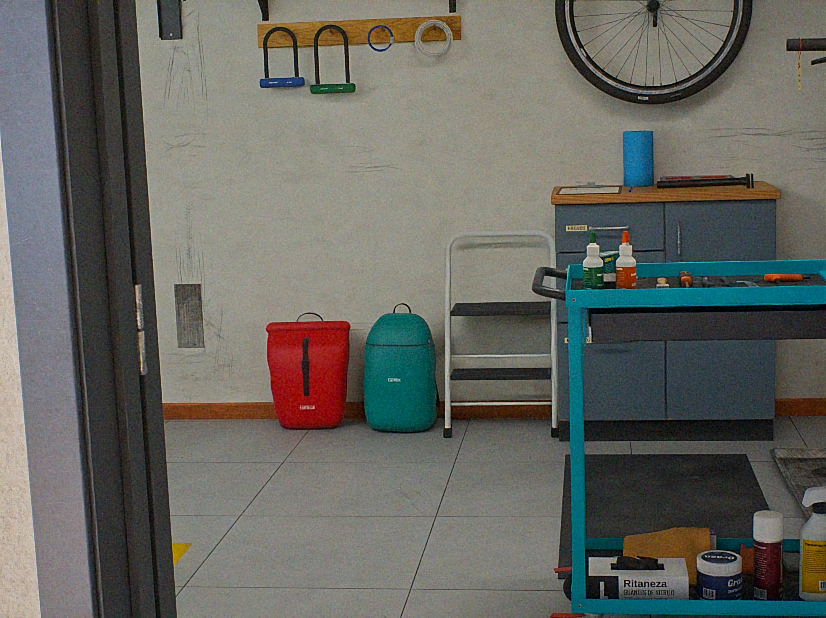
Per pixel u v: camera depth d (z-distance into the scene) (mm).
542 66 5161
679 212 4754
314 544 3969
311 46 5257
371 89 5255
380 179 5308
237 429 5361
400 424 5178
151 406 1498
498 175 5249
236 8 5269
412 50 5212
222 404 5527
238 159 5365
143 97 5372
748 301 2902
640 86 5014
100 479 1321
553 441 5007
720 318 2939
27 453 1295
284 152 5337
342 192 5335
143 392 1485
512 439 5056
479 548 3882
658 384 4862
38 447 1292
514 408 5378
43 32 1226
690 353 4830
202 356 5515
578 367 2975
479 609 3431
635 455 4762
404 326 5190
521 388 5373
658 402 4872
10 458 1311
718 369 4827
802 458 4652
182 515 4290
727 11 5045
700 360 4829
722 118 5110
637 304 2932
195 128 5366
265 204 5381
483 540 3949
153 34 5326
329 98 5281
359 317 5408
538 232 5190
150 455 1497
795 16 5018
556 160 5212
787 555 3325
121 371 1363
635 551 3312
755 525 3047
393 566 3762
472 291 5335
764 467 4576
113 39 1377
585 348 4873
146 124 5388
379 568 3751
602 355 4870
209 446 5118
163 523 1529
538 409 5367
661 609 3036
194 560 3870
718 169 5142
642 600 3038
